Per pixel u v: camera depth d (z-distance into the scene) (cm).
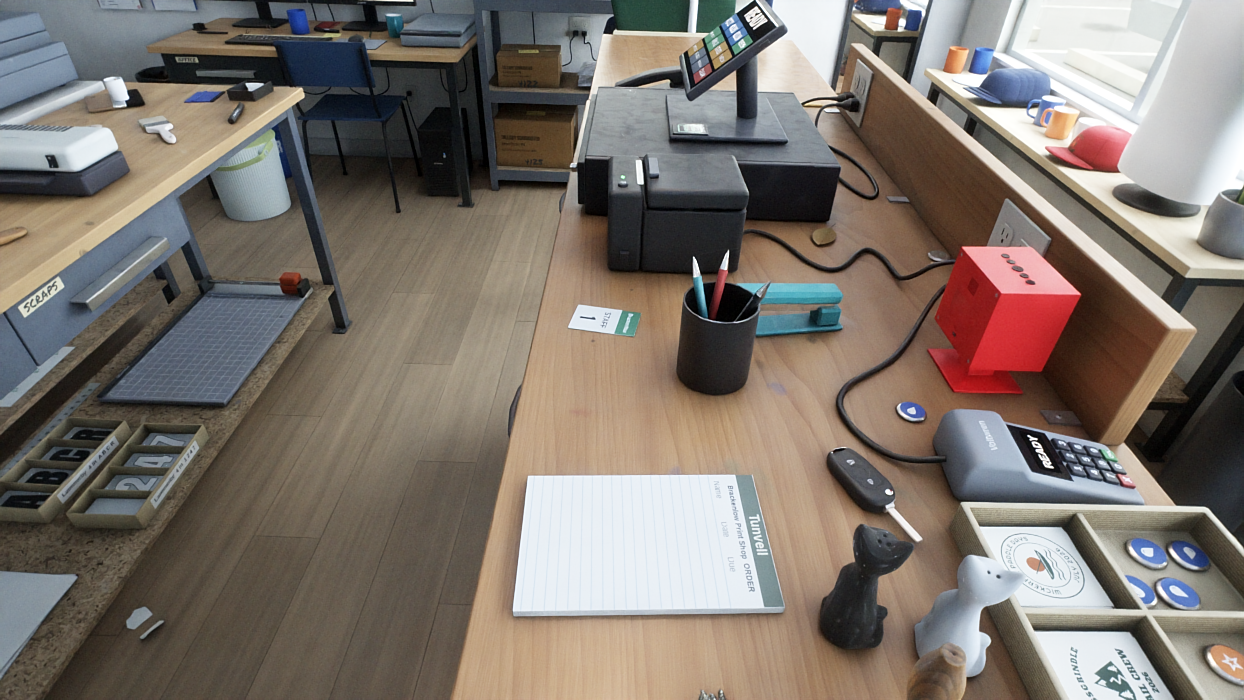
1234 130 168.3
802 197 107.1
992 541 57.0
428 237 313.8
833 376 77.3
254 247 302.1
